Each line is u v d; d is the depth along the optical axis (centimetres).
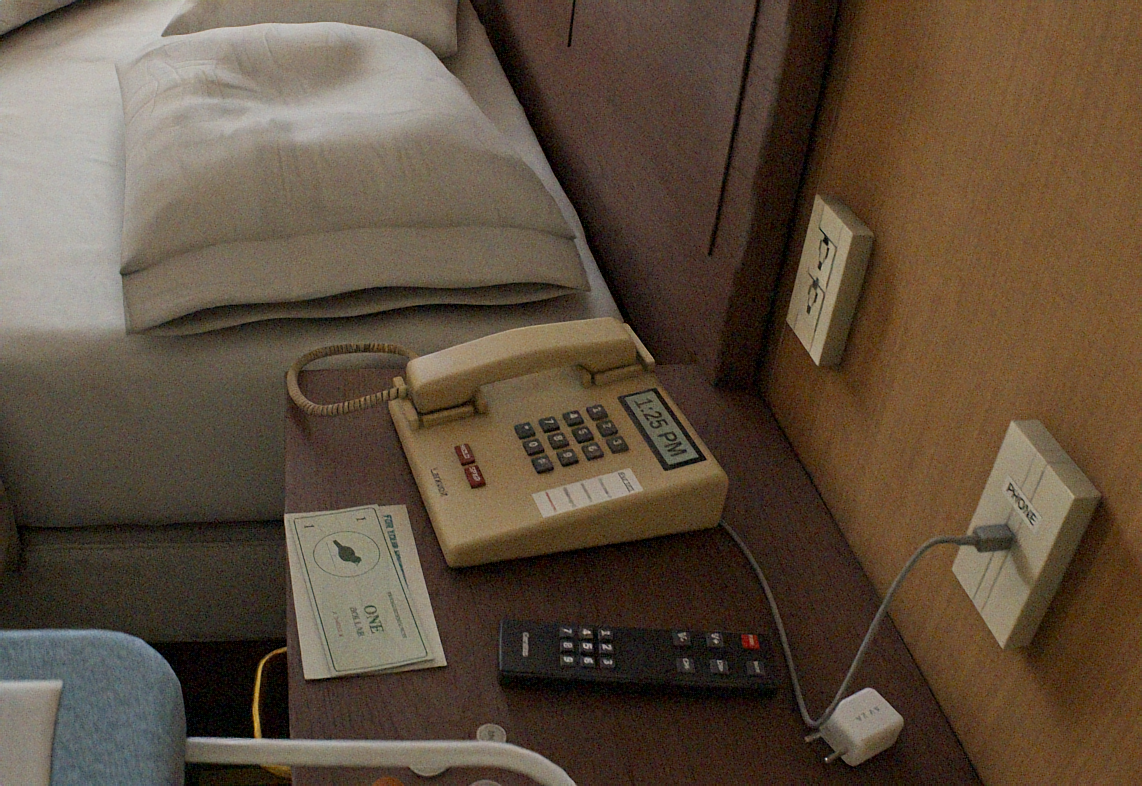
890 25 76.5
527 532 77.5
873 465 81.4
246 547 117.6
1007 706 64.4
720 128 96.1
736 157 93.8
